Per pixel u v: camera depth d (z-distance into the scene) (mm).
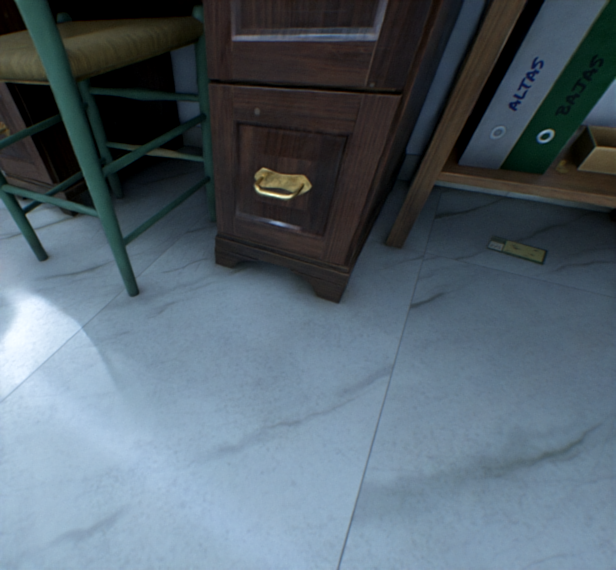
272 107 455
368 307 643
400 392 515
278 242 618
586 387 498
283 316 644
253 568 380
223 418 509
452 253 733
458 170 611
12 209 720
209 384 552
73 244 878
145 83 1039
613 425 457
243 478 447
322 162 474
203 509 426
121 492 447
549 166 595
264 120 473
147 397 544
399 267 715
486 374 525
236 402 526
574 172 574
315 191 511
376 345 580
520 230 771
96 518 428
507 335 573
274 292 692
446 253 735
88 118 912
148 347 617
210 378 560
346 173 463
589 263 678
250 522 412
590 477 416
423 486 424
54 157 868
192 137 1265
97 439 501
